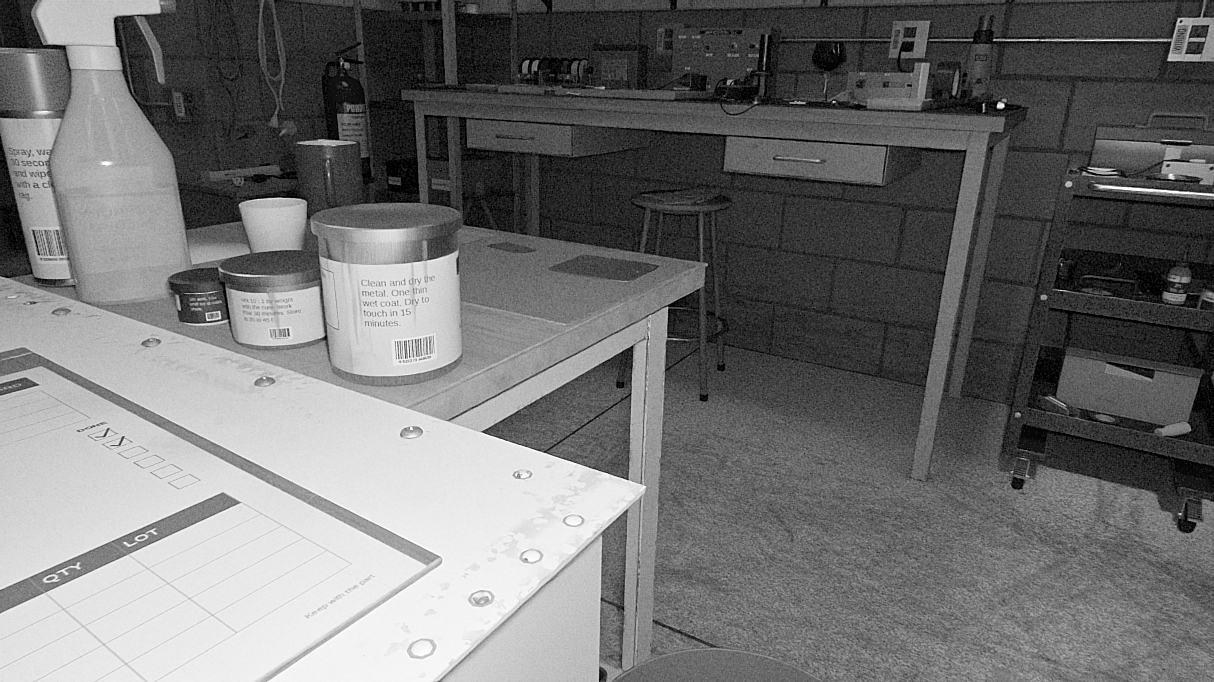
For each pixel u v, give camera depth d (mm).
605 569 1592
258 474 288
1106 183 1636
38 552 239
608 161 2968
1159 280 2005
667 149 2824
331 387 375
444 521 267
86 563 234
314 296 535
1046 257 1730
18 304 489
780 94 2554
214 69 2505
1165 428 1784
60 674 192
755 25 2536
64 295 644
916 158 2136
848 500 1874
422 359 477
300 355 524
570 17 2884
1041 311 1765
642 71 2674
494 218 3346
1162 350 2116
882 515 1813
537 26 2971
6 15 1702
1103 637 1432
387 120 3168
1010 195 2281
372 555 242
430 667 202
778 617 1464
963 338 2420
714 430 2224
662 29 2650
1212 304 1636
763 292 2780
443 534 259
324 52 2848
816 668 1340
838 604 1504
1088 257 2163
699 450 2104
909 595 1535
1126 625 1465
